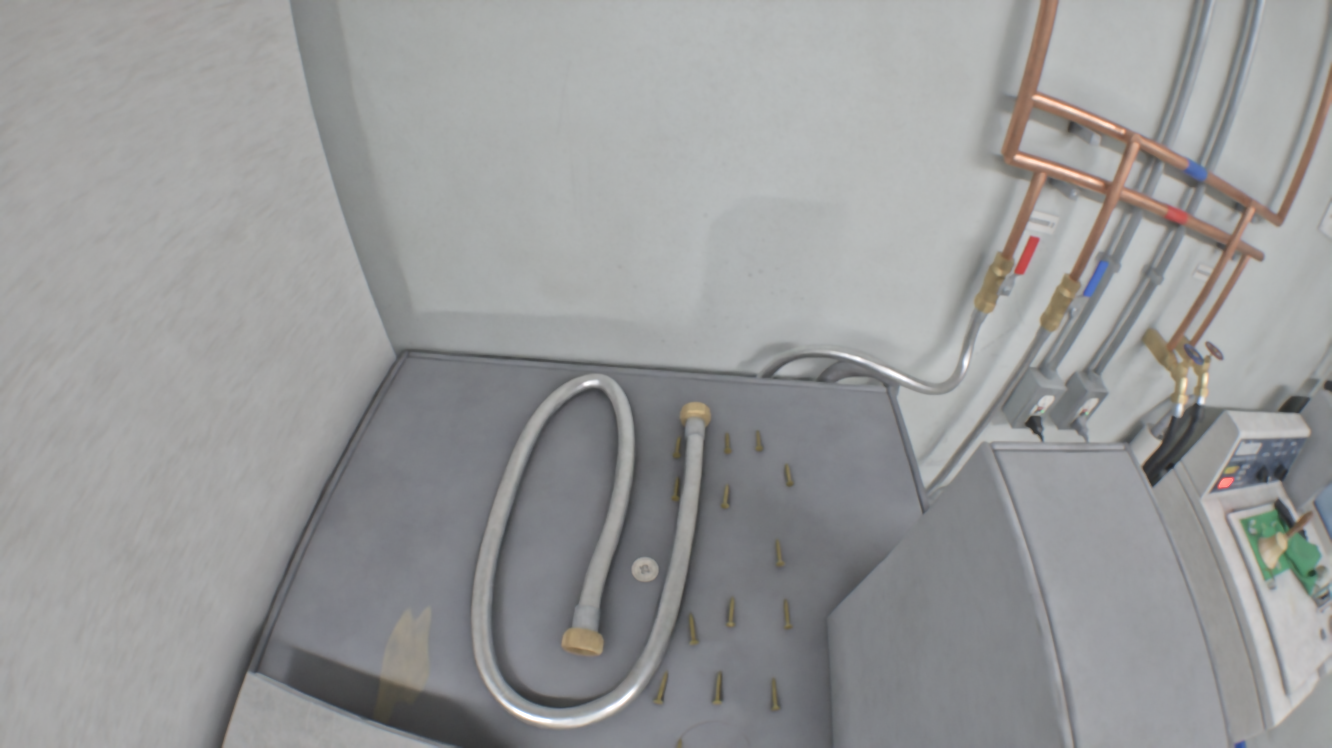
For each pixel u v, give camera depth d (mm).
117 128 191
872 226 594
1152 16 298
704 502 489
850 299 678
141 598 227
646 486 503
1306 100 224
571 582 424
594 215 629
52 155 143
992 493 193
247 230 353
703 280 685
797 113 508
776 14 432
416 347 833
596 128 546
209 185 297
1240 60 265
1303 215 347
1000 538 180
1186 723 86
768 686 352
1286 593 357
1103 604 138
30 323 148
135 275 236
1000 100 445
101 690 161
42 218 147
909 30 416
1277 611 343
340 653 350
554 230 650
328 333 499
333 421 516
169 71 221
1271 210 358
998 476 193
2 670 83
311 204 440
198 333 309
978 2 373
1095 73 382
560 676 359
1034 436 848
